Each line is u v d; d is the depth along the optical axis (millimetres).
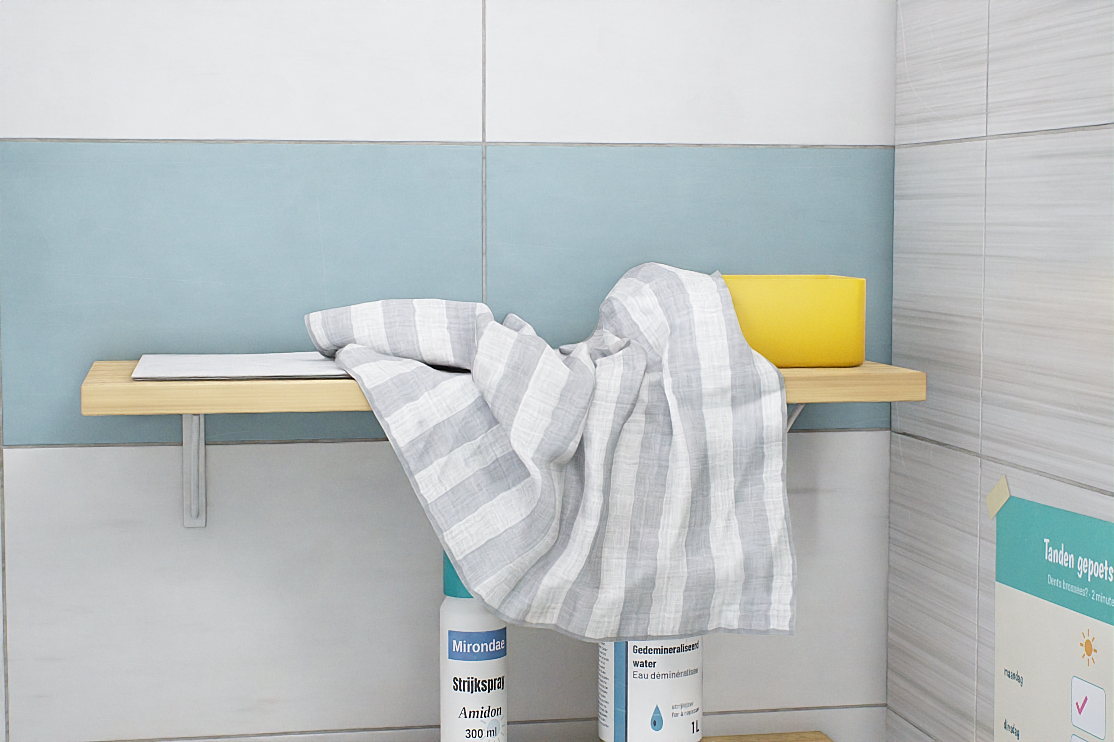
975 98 1555
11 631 1620
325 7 1629
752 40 1701
